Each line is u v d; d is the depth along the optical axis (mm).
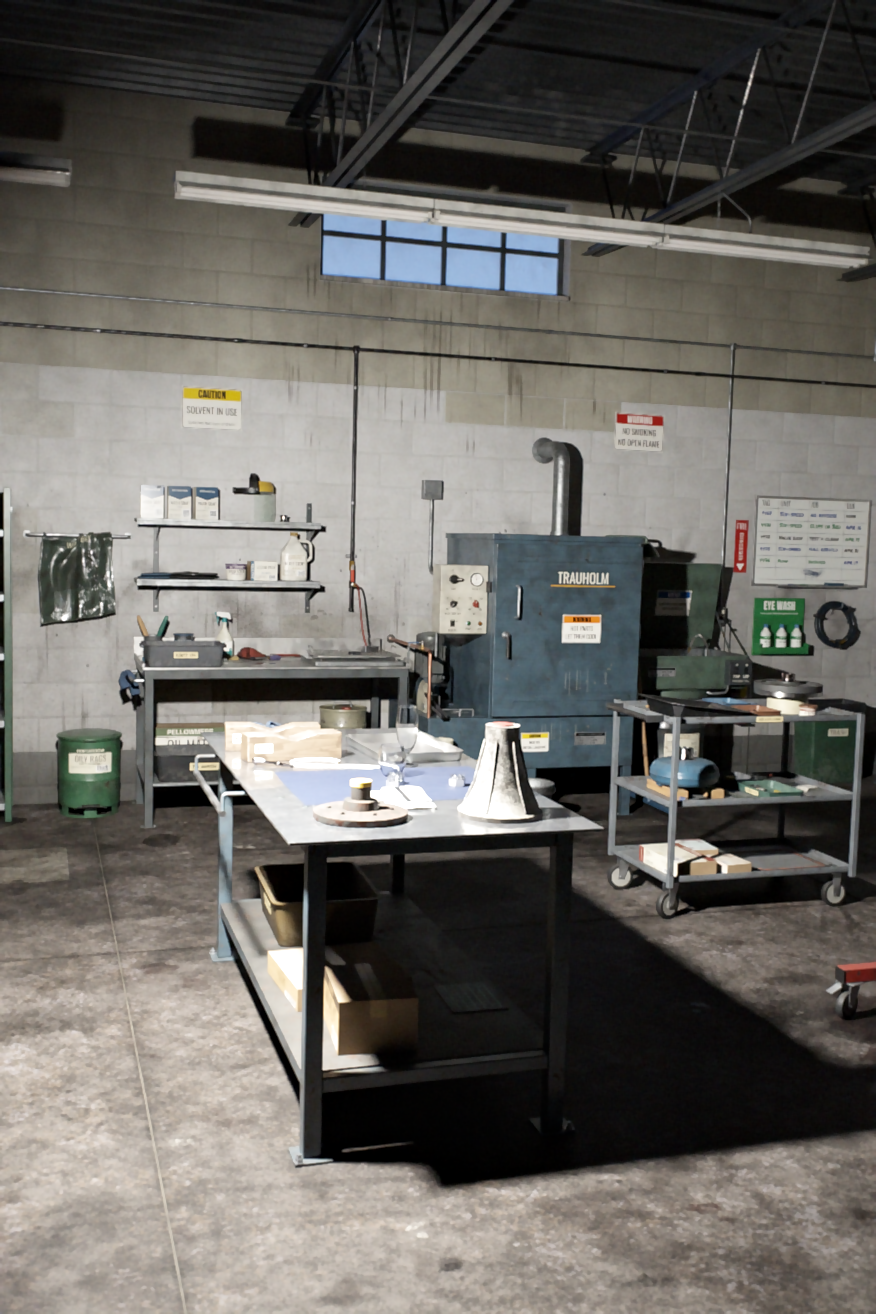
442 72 5051
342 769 4162
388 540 8004
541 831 3358
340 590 7942
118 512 7500
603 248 7994
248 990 4543
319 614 7918
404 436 7970
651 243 6594
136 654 7440
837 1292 2794
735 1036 4238
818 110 7346
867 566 9068
